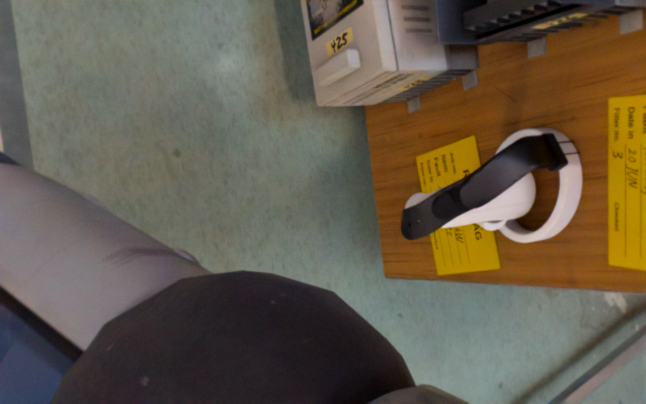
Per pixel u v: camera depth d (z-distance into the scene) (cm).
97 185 68.4
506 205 55.2
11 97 64.6
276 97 79.8
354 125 85.6
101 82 69.1
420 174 70.1
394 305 87.7
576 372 105.7
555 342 103.5
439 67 58.5
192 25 74.6
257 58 78.7
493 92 60.3
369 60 56.9
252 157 77.7
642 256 49.5
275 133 79.5
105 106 69.2
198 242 73.8
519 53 57.2
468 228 64.8
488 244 62.8
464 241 65.5
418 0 58.0
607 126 50.8
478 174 49.9
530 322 100.9
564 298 105.1
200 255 73.9
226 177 75.9
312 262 81.4
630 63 48.7
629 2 45.7
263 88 78.9
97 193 68.4
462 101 63.8
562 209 52.9
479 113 62.0
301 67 81.8
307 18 64.8
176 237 72.5
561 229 55.2
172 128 72.8
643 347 103.1
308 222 81.3
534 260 58.4
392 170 74.5
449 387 92.0
